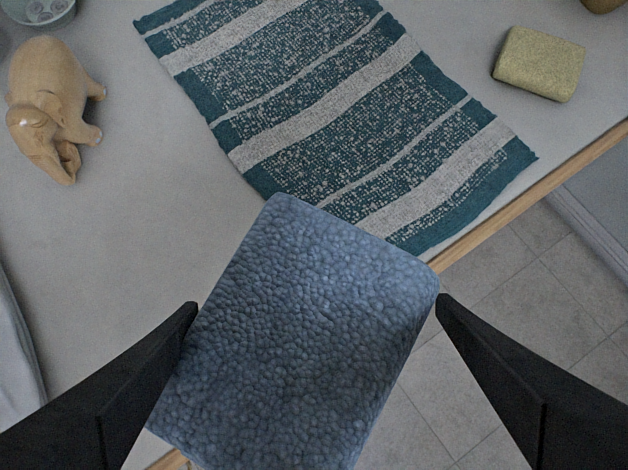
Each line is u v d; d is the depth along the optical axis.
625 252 1.330
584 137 0.529
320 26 0.570
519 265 1.414
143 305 0.477
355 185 0.508
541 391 0.094
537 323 1.363
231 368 0.140
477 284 1.397
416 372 1.325
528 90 0.536
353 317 0.144
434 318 1.369
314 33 0.568
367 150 0.523
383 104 0.538
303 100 0.542
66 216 0.506
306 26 0.570
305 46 0.563
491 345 0.118
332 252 0.152
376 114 0.533
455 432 1.278
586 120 0.535
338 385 0.137
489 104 0.542
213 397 0.138
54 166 0.468
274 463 0.131
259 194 0.512
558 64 0.521
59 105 0.453
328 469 0.131
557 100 0.531
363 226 0.496
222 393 0.138
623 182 1.195
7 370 0.430
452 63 0.559
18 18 0.555
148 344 0.126
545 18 0.576
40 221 0.504
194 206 0.508
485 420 1.287
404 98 0.541
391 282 0.148
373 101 0.540
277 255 0.152
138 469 0.433
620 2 0.559
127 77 0.557
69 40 0.573
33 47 0.450
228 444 0.134
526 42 0.530
